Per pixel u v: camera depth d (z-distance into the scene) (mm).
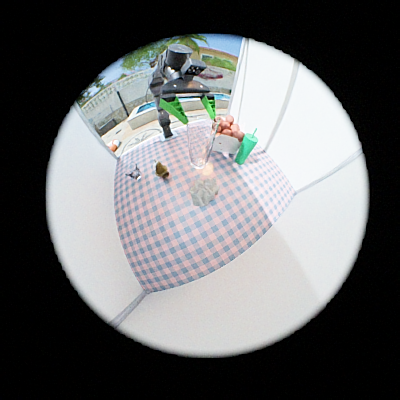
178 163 448
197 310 96
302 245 118
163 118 390
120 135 1925
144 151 480
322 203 142
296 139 288
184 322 57
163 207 359
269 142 483
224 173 443
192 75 77
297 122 218
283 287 66
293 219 251
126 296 96
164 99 99
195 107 2463
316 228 111
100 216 206
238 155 426
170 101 115
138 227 314
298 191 416
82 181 126
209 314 78
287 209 372
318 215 133
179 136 545
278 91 168
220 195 398
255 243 319
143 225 321
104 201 260
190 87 105
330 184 137
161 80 147
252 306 65
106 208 262
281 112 262
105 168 306
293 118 224
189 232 332
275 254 174
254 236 338
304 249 103
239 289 130
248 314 51
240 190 415
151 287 212
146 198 366
